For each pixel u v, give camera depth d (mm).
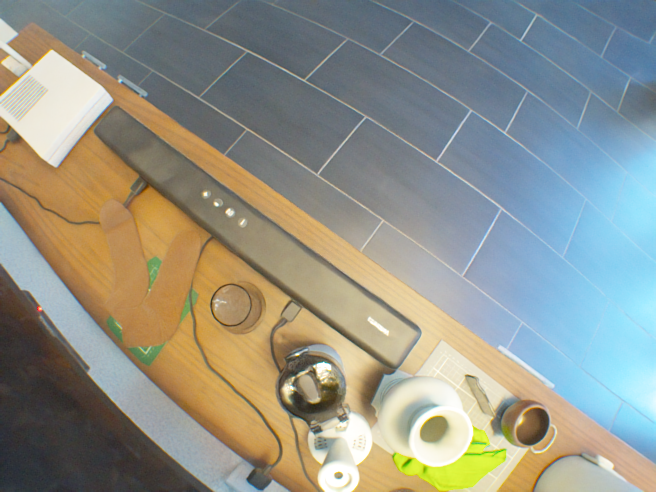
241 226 603
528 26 1473
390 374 588
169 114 1331
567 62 1420
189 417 585
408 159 1273
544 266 1176
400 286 641
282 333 622
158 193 686
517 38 1445
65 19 1517
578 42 1460
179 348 614
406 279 1170
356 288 581
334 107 1326
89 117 708
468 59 1397
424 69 1376
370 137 1294
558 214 1224
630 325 1112
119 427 296
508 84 1368
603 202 1238
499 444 562
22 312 323
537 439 500
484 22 1465
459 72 1376
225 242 603
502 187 1248
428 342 616
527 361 1096
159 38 1446
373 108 1325
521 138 1301
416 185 1249
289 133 1300
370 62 1383
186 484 288
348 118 1314
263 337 620
